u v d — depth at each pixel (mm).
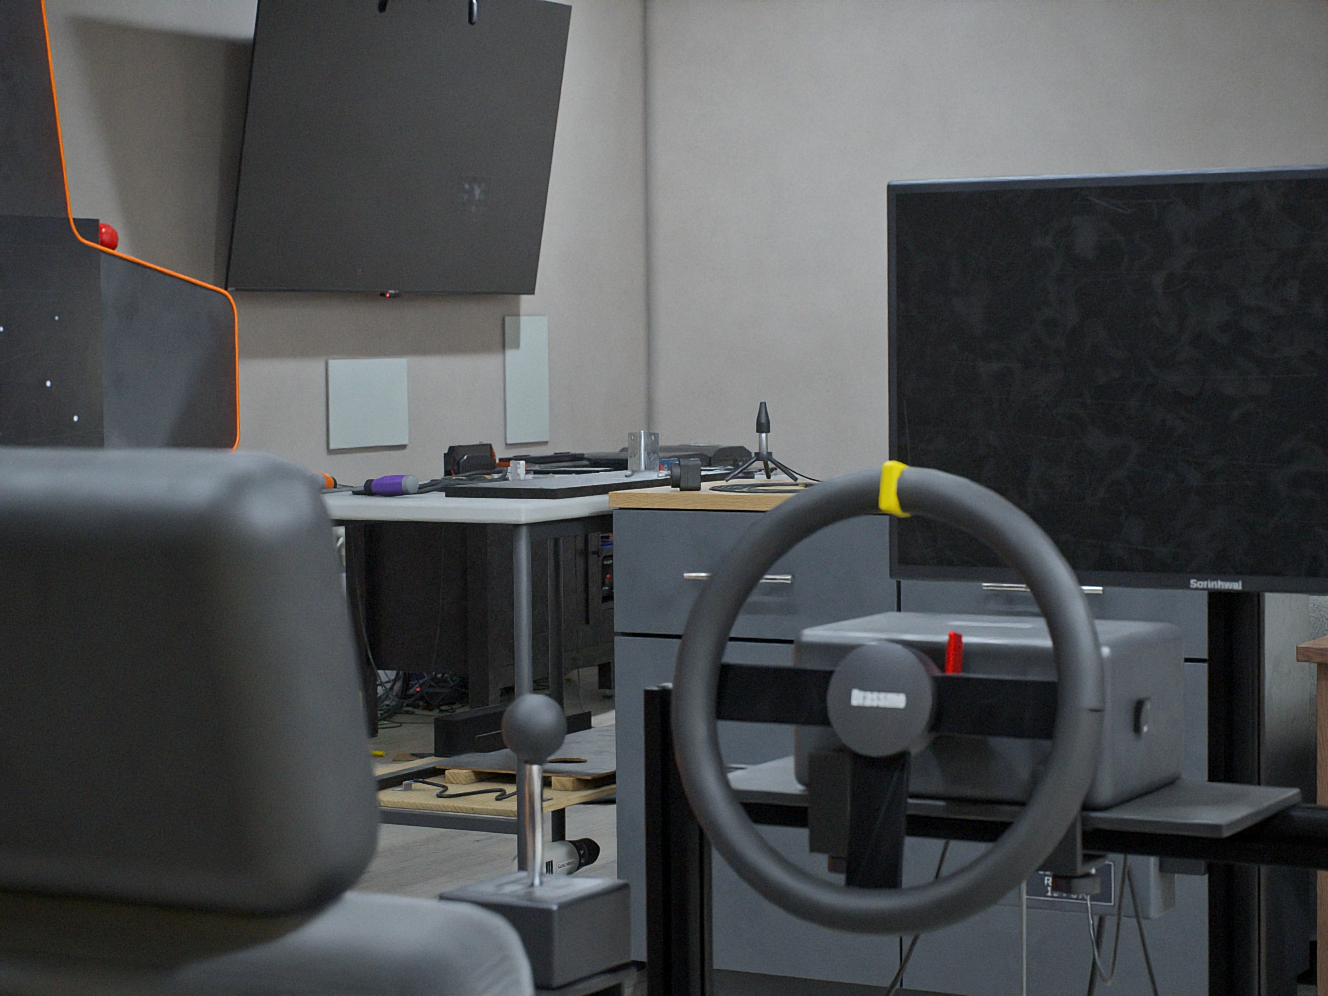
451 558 7241
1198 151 8573
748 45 9253
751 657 4219
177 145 7404
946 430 2679
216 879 1245
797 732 2127
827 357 9177
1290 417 2525
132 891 1275
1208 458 2562
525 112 8476
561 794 4428
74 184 7072
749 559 2028
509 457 7902
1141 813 2016
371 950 1232
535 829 2151
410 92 7967
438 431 8439
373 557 7328
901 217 2689
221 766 1223
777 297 9250
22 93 2898
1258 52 8473
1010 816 2049
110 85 7180
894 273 2696
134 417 3052
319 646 1224
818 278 9178
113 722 1244
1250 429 2543
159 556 1207
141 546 1211
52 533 1233
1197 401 2564
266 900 1242
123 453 1251
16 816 1287
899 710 1968
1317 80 8396
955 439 2675
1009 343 2645
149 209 7314
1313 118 8407
